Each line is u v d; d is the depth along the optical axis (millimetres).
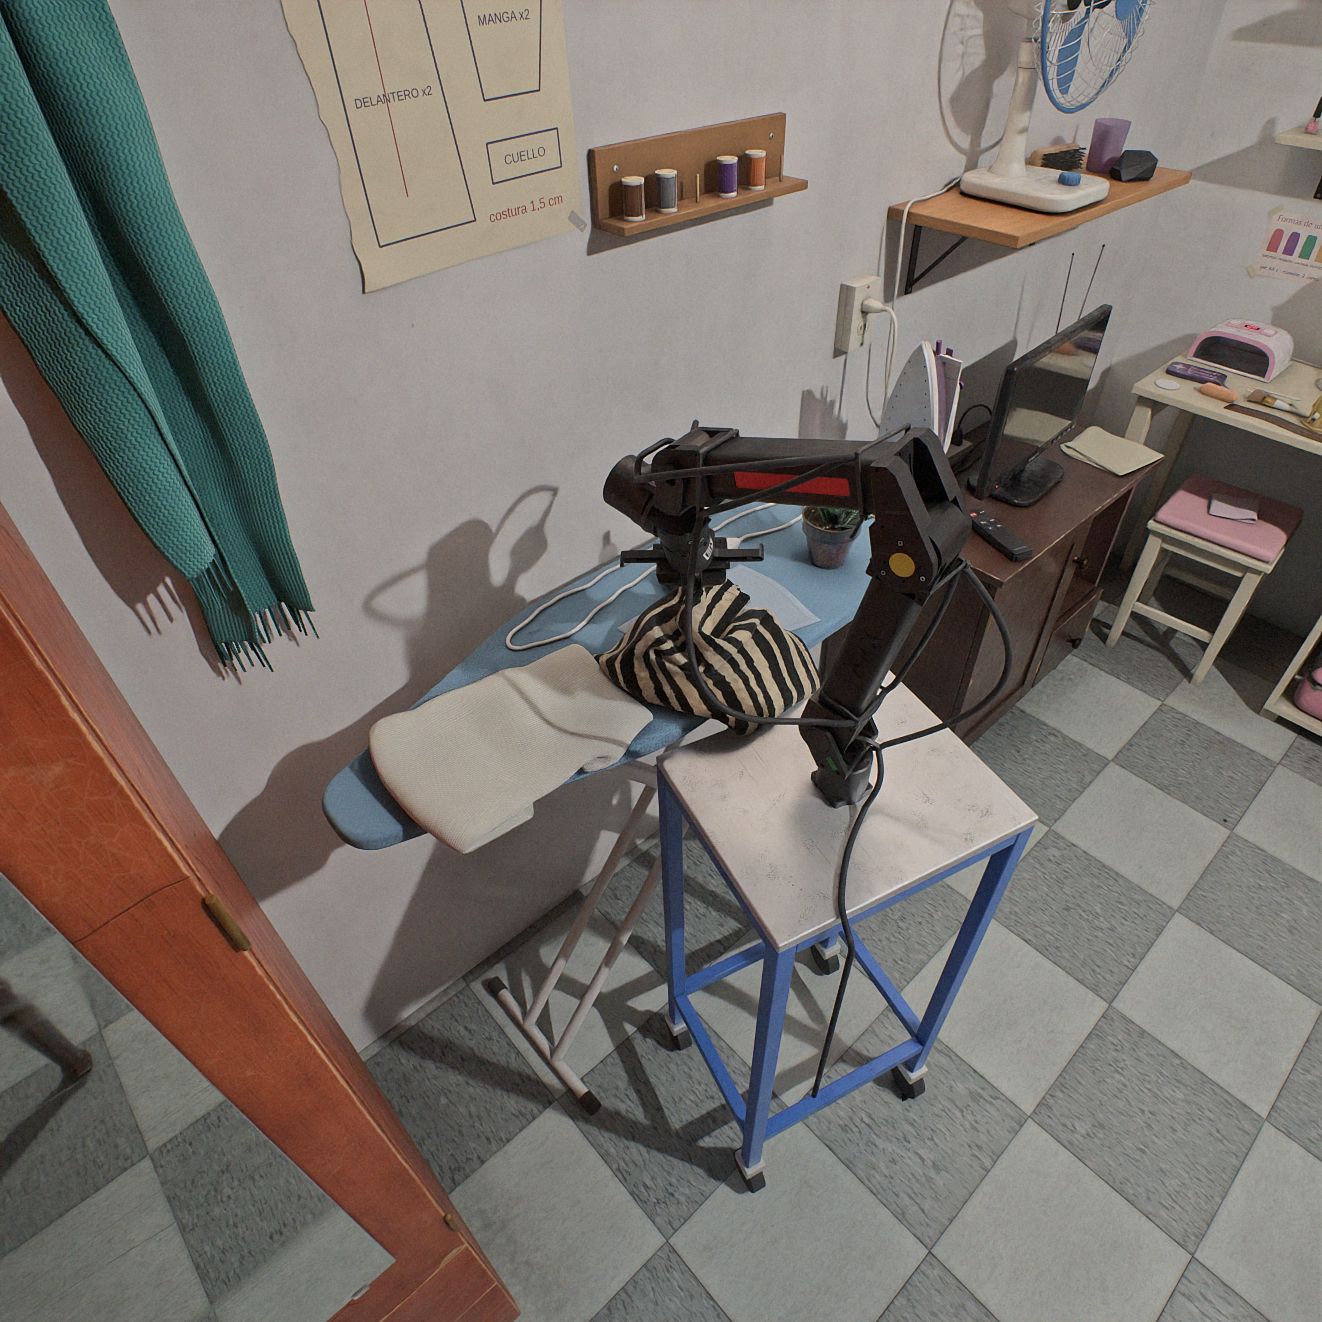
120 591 860
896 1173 1389
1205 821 1912
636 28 938
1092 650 2363
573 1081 1492
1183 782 2000
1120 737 2114
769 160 1152
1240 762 2042
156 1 648
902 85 1275
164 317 732
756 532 1322
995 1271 1280
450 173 878
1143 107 1823
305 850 1218
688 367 1266
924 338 1675
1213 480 2188
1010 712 2188
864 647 809
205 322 739
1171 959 1662
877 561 721
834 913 865
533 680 1040
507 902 1653
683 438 833
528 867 1642
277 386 868
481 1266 975
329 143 787
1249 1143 1402
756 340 1339
